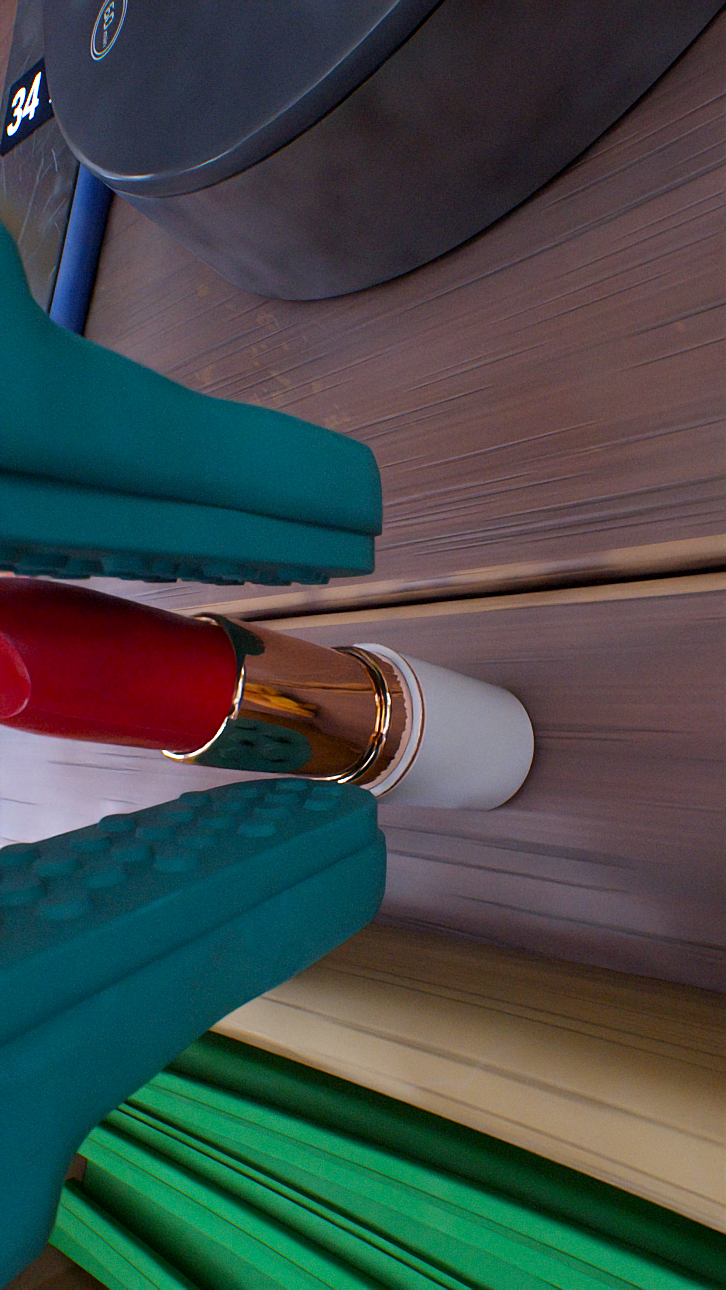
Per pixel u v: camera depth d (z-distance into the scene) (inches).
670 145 4.09
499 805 3.99
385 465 5.03
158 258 7.62
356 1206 3.23
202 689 2.43
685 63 4.13
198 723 2.47
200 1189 3.67
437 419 4.80
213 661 2.48
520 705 3.93
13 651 2.03
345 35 3.80
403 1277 2.99
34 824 7.14
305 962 2.21
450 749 3.30
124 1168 4.05
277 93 4.10
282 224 4.85
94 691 2.17
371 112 4.03
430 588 4.62
